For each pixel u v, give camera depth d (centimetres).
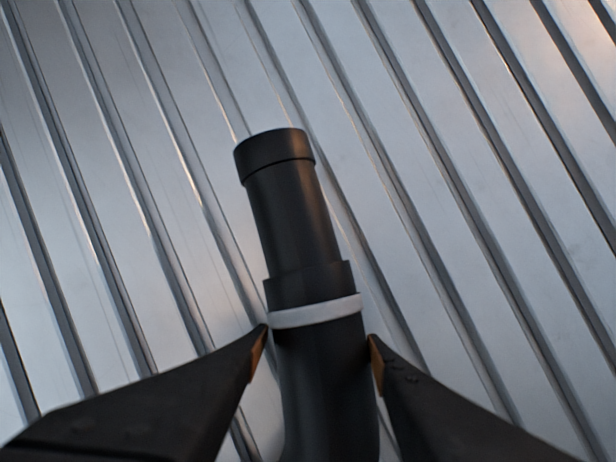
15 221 22.2
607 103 22.9
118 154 22.8
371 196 22.2
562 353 21.0
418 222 22.2
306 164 18.6
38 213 22.3
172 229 22.1
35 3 24.1
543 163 22.4
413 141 22.7
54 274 23.0
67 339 21.8
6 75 23.4
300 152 18.3
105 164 22.6
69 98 23.2
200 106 23.1
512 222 22.0
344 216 23.3
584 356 21.0
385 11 23.8
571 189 22.2
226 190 22.4
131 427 8.4
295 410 16.5
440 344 21.1
